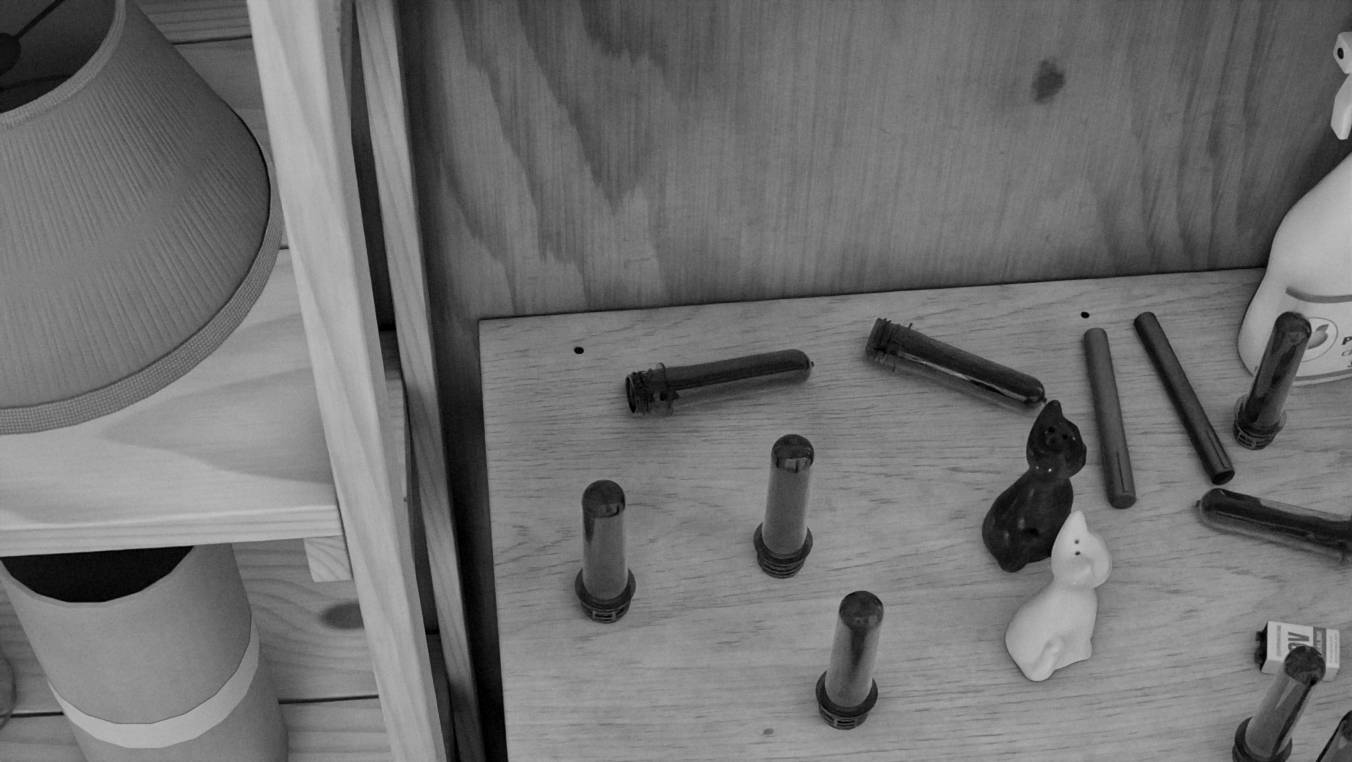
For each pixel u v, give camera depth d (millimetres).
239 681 932
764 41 1081
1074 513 1010
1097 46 1107
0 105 835
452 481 1365
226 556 886
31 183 679
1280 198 1225
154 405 732
